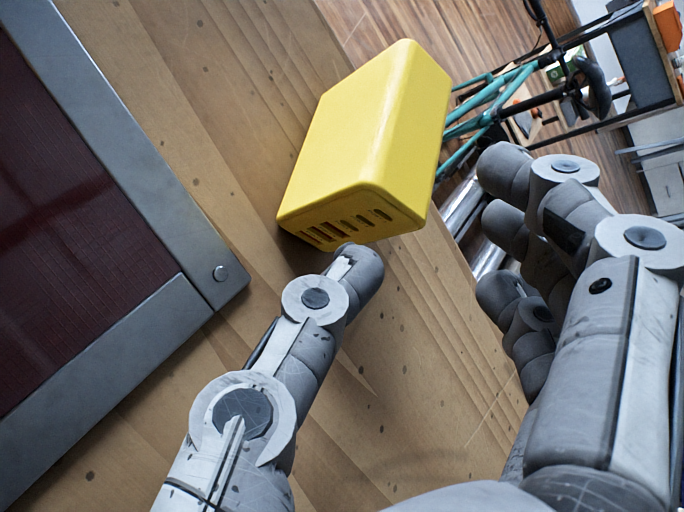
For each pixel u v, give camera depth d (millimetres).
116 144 134
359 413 188
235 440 79
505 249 122
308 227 165
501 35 2564
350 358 189
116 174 133
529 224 99
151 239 138
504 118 1066
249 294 162
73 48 128
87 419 117
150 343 133
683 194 4117
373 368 197
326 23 211
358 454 184
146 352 131
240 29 177
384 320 206
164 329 136
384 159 134
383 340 204
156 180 141
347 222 156
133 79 144
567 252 79
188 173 153
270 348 103
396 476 197
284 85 188
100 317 124
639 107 1642
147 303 134
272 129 180
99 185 129
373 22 1745
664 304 58
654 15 1420
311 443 170
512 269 1866
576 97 897
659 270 61
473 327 254
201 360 146
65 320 118
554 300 99
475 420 243
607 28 1535
